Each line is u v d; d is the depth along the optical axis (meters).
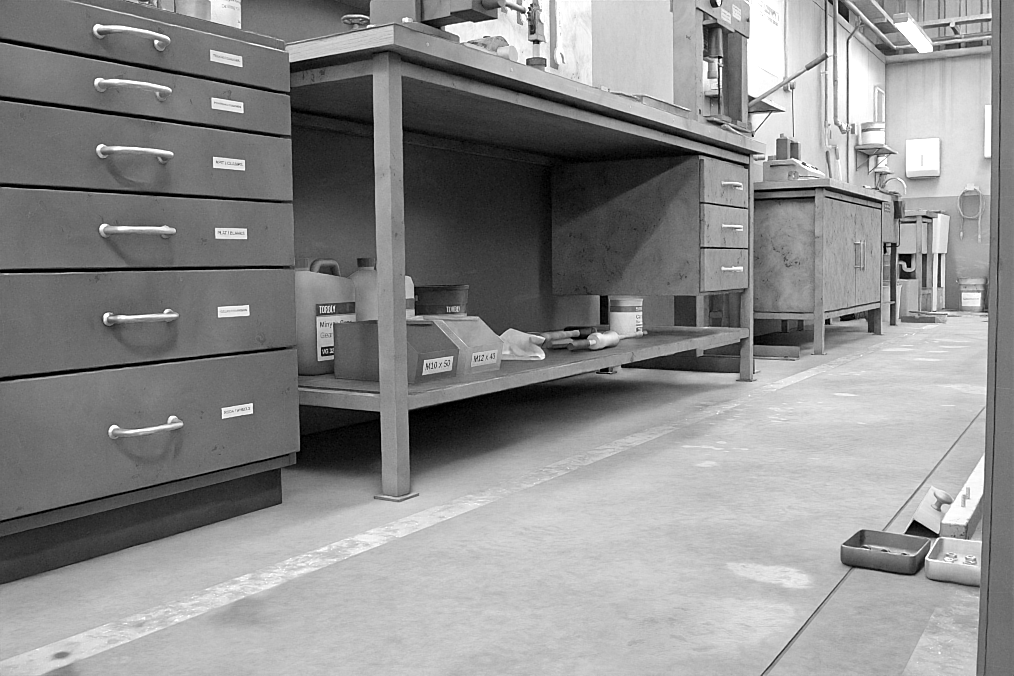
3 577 1.359
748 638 1.138
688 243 3.219
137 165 1.478
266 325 1.718
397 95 1.809
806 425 2.624
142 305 1.494
